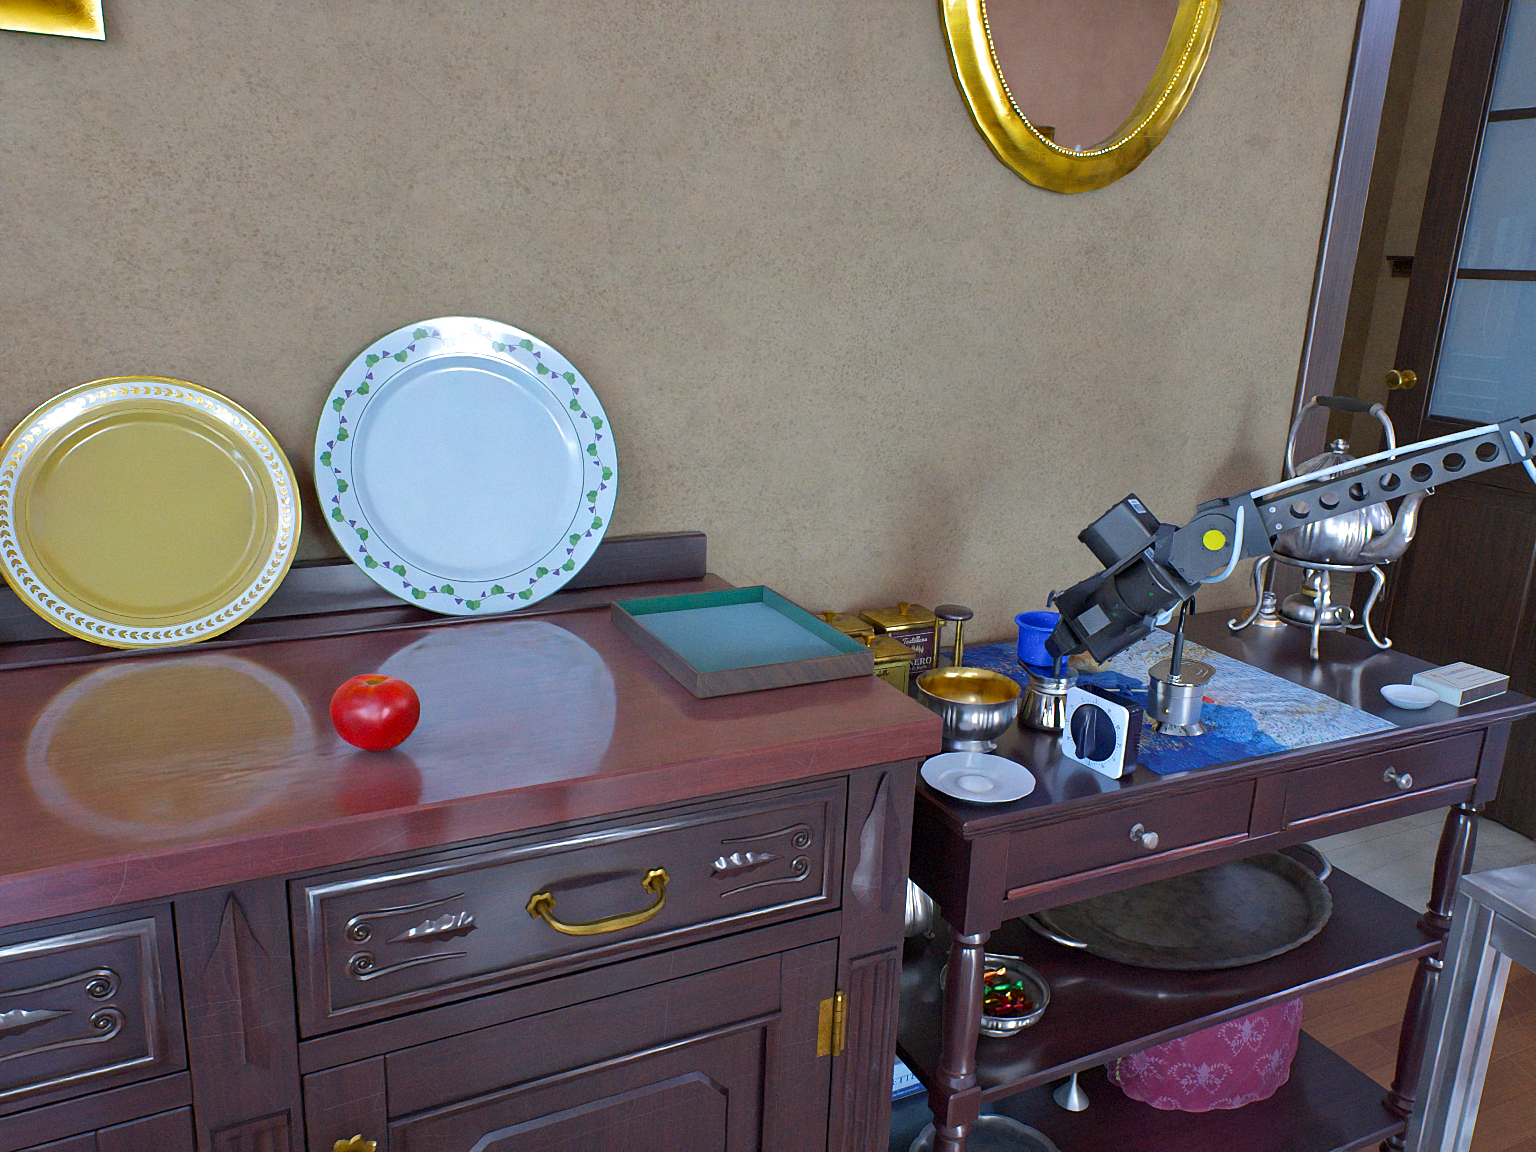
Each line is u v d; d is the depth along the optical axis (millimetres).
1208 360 1741
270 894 830
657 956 990
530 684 1064
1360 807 1438
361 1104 904
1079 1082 1732
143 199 1101
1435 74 5666
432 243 1222
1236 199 1685
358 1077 897
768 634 1210
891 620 1501
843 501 1524
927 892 1265
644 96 1279
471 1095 945
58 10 1018
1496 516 2818
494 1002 932
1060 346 1614
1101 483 1711
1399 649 3079
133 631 1111
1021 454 1633
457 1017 921
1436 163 2883
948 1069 1260
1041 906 1243
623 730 971
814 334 1444
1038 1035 1375
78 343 1108
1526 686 2780
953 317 1526
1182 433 1756
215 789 845
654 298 1342
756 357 1417
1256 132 1669
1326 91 1706
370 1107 908
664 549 1391
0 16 1008
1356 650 1697
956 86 1442
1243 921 1625
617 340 1335
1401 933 1619
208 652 1115
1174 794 1275
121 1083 818
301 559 1245
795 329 1430
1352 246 1791
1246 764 1299
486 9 1188
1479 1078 1204
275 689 1031
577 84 1245
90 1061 805
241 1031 841
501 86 1213
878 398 1508
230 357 1167
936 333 1521
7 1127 793
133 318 1122
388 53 1160
